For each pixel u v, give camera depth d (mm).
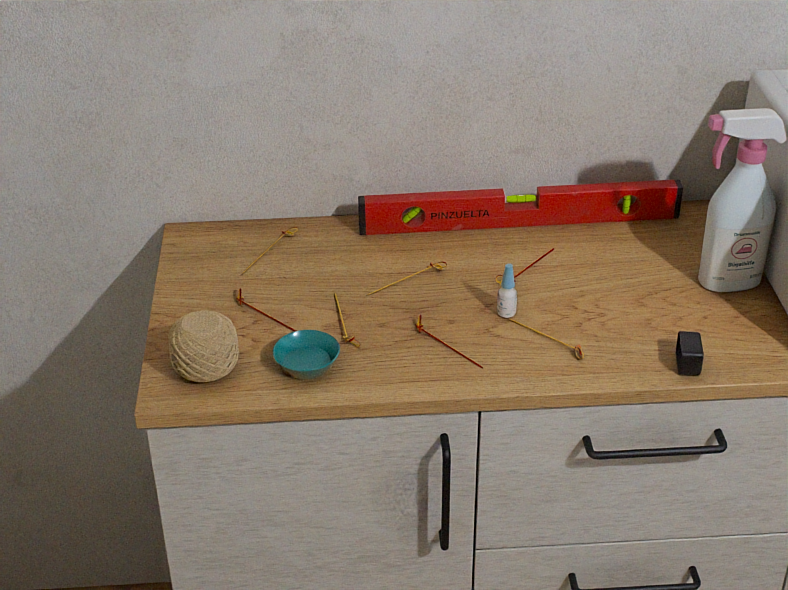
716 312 1564
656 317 1557
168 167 1707
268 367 1482
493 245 1695
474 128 1703
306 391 1445
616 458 1465
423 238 1712
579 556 1609
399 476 1507
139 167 1704
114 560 2139
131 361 1895
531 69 1658
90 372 1902
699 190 1785
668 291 1602
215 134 1683
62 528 2087
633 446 1504
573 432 1484
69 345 1870
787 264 1531
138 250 1781
